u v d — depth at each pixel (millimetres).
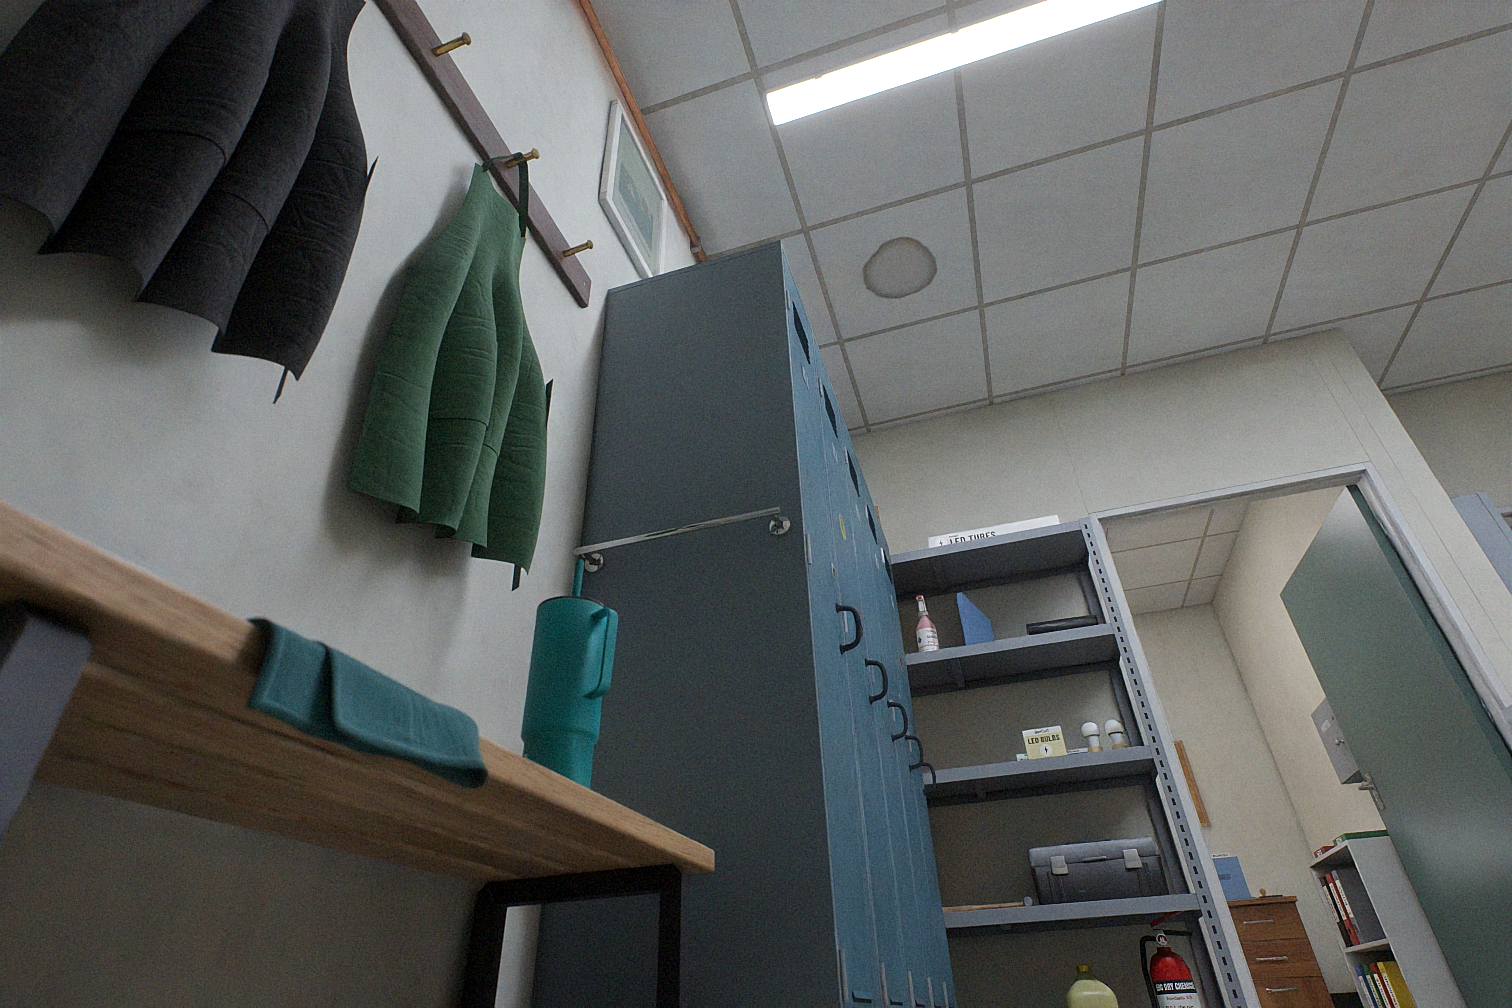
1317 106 2578
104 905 623
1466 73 2505
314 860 816
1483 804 2660
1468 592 2730
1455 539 2832
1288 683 4554
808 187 2754
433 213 1268
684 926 933
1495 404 3637
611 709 1316
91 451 682
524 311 1502
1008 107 2540
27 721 339
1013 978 2542
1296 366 3383
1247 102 2557
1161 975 2199
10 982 557
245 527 815
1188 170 2756
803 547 1370
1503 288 3272
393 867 916
